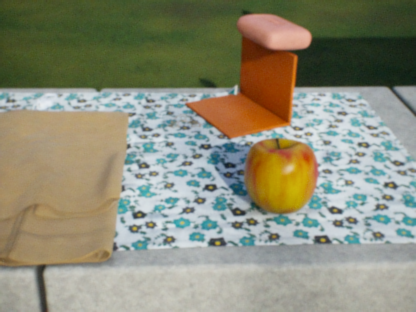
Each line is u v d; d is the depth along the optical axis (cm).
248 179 52.0
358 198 56.7
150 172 60.7
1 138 63.2
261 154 50.9
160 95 80.8
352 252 49.0
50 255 47.3
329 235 51.0
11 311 47.8
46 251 47.7
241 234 50.9
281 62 70.2
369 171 61.7
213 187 58.2
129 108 76.4
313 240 50.2
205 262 47.4
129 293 47.6
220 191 57.5
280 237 50.6
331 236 50.8
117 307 48.2
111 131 66.7
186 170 61.3
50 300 47.6
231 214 53.8
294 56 67.7
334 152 65.5
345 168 62.2
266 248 49.3
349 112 75.9
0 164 58.3
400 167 62.6
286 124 71.4
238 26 73.3
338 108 77.1
